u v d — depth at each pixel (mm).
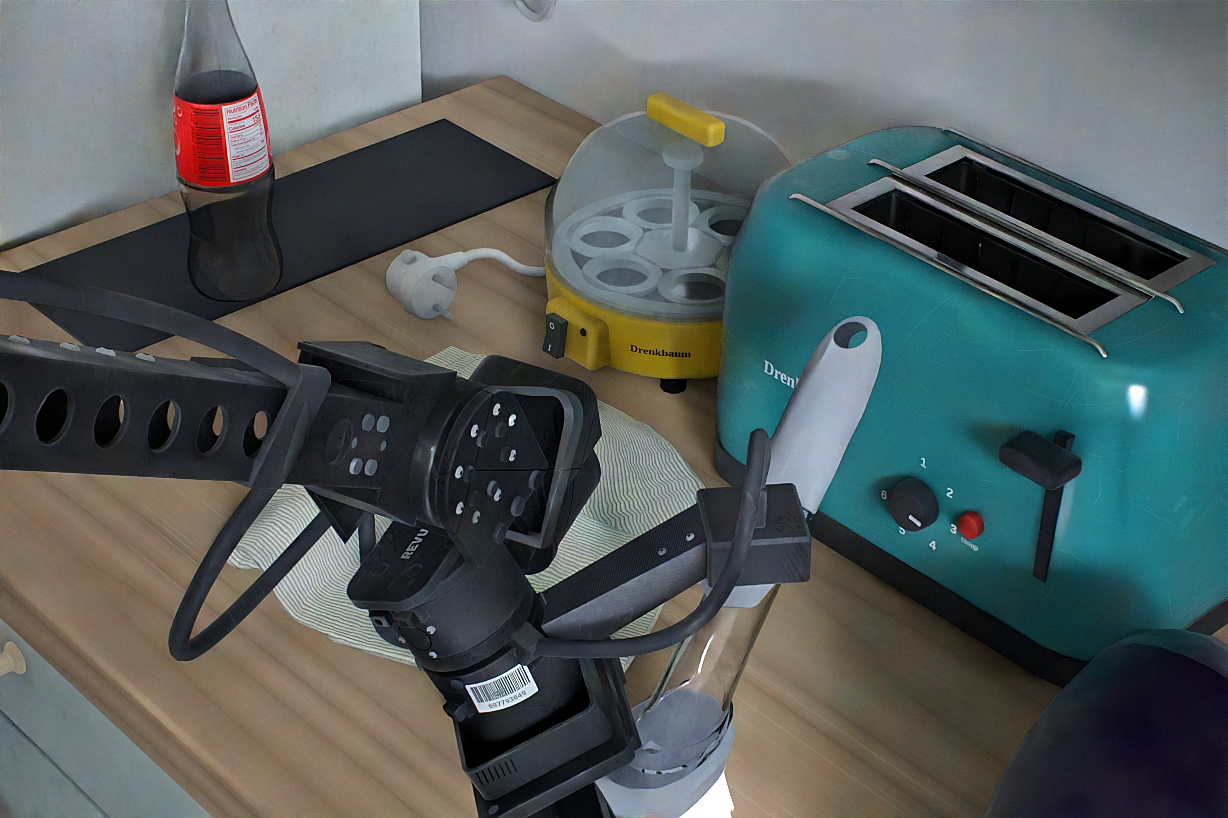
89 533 1195
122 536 1193
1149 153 1266
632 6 1557
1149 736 896
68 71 1473
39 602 1145
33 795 1335
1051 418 1029
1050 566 1059
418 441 824
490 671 912
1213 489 1051
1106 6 1252
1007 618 1096
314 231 1472
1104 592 1053
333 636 1118
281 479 739
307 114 1629
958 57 1348
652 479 1241
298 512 1153
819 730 1076
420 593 880
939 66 1362
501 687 916
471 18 1703
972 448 1070
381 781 1040
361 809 1024
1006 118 1337
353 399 772
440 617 894
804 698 1096
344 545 1168
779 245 1131
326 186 1525
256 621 1136
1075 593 1057
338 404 763
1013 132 1337
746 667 1114
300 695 1089
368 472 793
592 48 1606
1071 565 1050
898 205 1151
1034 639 1087
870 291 1094
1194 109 1232
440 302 1381
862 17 1395
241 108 1323
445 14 1726
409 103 1694
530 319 1390
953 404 1069
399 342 1364
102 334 1358
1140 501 1025
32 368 606
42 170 1492
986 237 1113
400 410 806
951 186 1183
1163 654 932
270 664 1108
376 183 1530
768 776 1048
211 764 1049
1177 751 892
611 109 1615
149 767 1177
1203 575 1082
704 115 1289
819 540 1183
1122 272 1080
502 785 925
